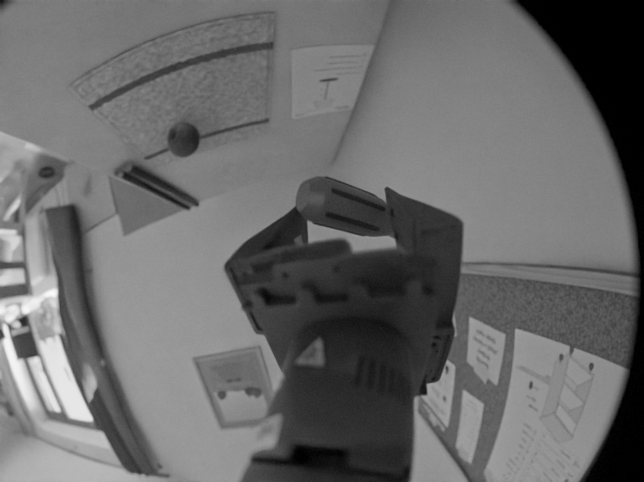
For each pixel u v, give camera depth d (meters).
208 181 0.676
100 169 0.394
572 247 0.069
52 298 1.375
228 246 1.046
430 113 0.229
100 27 0.099
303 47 0.226
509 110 0.091
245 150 0.545
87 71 0.154
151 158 0.438
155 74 0.217
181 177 0.590
